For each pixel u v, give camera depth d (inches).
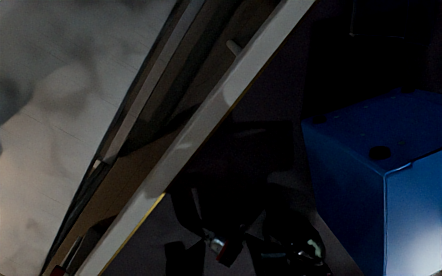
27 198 14.36
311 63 8.67
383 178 5.14
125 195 43.00
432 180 5.28
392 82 9.11
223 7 34.09
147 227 10.52
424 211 5.59
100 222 44.54
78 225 44.47
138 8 11.42
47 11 11.08
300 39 8.37
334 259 12.02
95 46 11.84
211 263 11.46
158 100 37.87
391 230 5.68
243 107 9.05
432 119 6.35
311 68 8.73
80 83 12.38
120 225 10.40
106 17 11.43
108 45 11.88
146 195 10.00
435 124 6.08
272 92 8.93
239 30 35.29
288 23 8.17
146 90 31.95
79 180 14.20
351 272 12.50
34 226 15.07
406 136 6.09
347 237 8.17
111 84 12.52
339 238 8.99
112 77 12.41
